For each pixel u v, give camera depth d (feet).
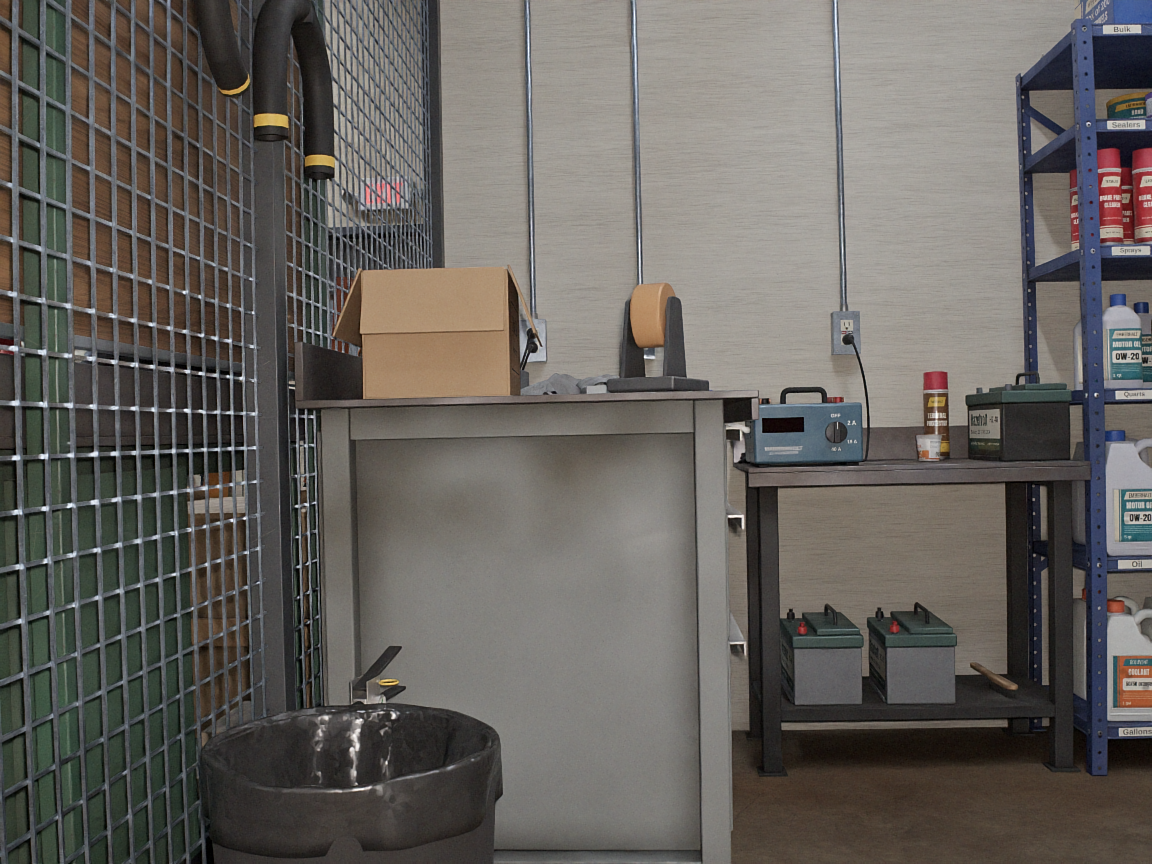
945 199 10.140
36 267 3.975
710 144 10.282
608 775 5.780
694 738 5.748
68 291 3.655
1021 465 8.607
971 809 7.950
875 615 9.757
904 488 10.184
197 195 5.622
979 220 10.120
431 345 5.766
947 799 8.187
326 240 6.760
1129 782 8.395
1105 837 7.288
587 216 10.364
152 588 5.118
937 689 8.932
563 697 5.793
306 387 5.665
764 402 9.097
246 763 4.247
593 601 5.778
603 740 5.780
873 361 10.195
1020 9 10.078
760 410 8.800
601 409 5.627
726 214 10.277
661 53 10.306
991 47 10.099
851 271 10.203
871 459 10.093
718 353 10.291
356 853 3.572
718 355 10.291
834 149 10.205
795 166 10.230
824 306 10.222
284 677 5.565
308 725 4.485
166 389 5.246
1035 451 8.870
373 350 5.771
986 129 10.109
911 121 10.155
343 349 7.091
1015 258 10.100
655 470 5.752
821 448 8.778
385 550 5.851
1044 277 9.678
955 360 10.144
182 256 5.425
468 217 10.440
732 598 10.298
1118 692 8.675
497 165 10.418
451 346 5.765
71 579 4.035
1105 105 10.033
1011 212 10.099
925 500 10.172
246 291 5.564
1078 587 10.082
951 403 10.150
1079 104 8.565
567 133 10.371
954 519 10.155
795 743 9.808
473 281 5.718
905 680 8.958
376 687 5.215
